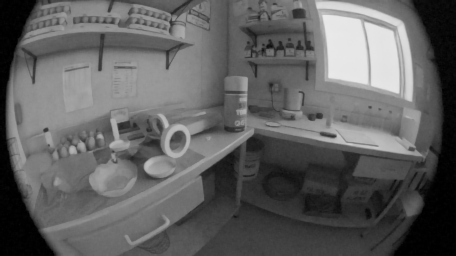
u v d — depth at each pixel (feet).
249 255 1.633
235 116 1.998
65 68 0.828
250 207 3.215
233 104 1.959
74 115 1.154
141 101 2.402
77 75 1.097
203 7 3.200
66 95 0.956
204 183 2.505
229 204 2.759
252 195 3.047
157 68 2.582
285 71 3.610
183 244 1.532
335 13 2.256
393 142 0.896
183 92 3.355
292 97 2.886
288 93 2.943
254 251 1.731
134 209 0.610
